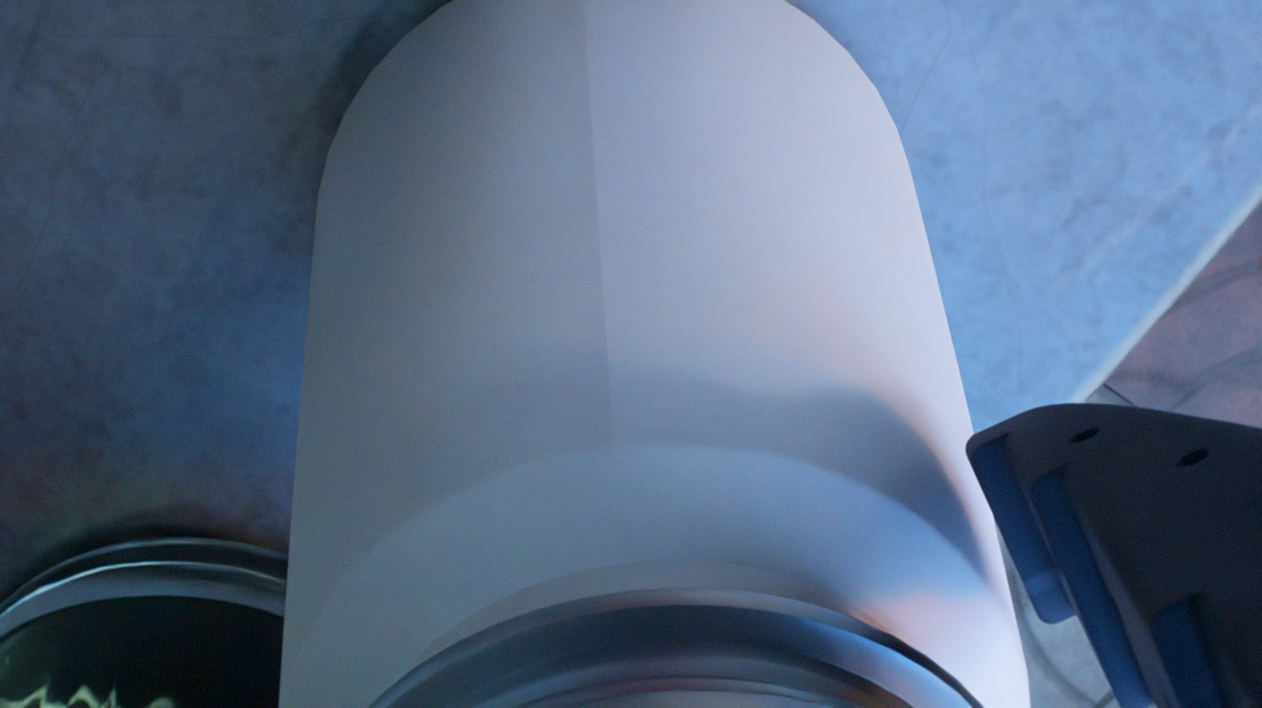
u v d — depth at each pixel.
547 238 0.120
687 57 0.145
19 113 0.175
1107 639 0.090
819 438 0.103
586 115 0.135
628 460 0.099
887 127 0.164
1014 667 0.106
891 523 0.101
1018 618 1.118
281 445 0.193
